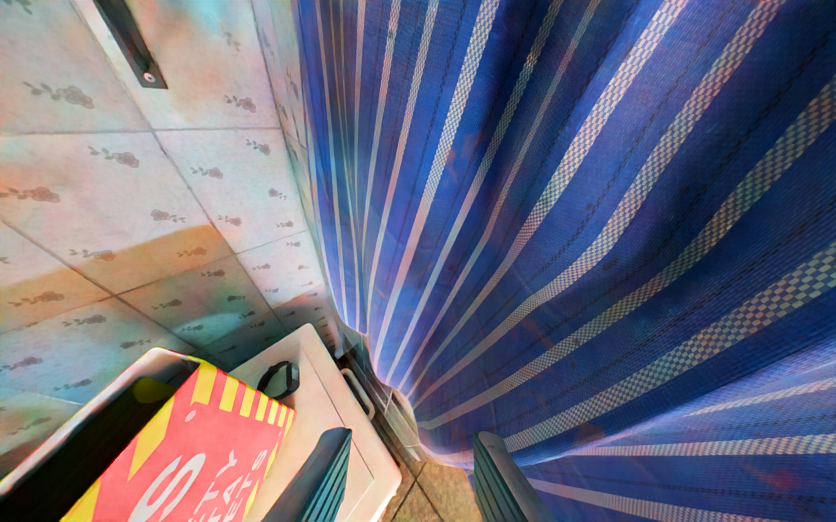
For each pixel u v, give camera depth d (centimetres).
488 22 6.2
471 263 14.1
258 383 36.9
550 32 6.2
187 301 36.2
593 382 6.6
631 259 5.5
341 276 29.5
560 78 5.2
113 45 18.7
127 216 25.3
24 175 18.5
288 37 20.5
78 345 27.9
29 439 28.7
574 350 7.8
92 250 24.5
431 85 7.4
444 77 7.1
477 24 6.1
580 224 5.7
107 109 20.3
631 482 9.9
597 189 5.2
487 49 6.6
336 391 40.6
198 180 28.7
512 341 10.7
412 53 7.5
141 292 30.5
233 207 33.8
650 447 8.8
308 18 12.1
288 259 48.0
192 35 21.8
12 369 24.1
